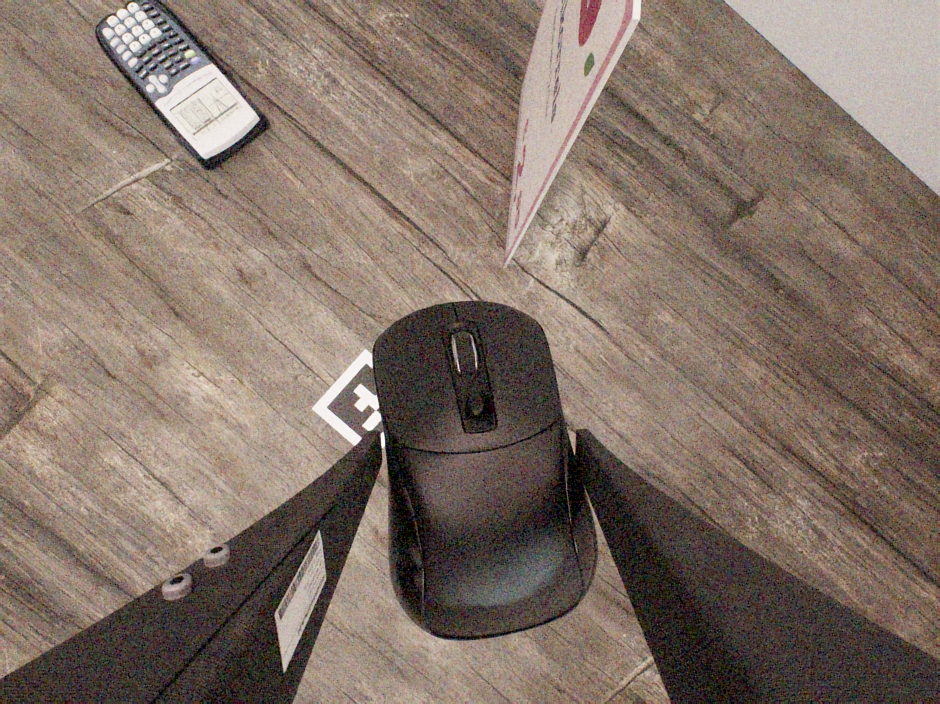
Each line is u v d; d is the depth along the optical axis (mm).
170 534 409
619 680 426
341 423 432
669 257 477
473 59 485
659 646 70
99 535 405
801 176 500
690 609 60
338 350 439
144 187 442
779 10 485
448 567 102
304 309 441
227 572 65
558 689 421
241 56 465
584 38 221
